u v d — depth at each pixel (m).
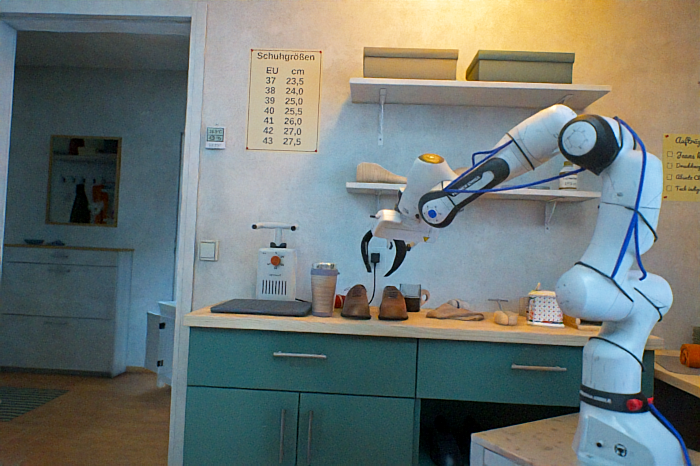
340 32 2.029
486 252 1.979
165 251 4.182
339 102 2.020
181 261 2.010
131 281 4.182
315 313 1.621
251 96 2.034
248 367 1.549
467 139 1.995
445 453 1.625
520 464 1.034
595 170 1.034
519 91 1.789
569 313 1.048
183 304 2.005
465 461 1.673
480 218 1.984
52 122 4.255
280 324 1.522
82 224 4.195
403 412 1.526
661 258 1.951
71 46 3.805
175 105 4.217
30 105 4.268
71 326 3.922
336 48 2.028
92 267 3.930
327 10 2.034
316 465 1.532
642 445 0.965
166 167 4.204
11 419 2.955
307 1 2.038
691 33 1.972
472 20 2.009
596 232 1.065
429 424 1.958
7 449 2.546
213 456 1.545
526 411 1.945
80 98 4.252
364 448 1.527
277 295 1.882
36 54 4.007
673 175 1.957
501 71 1.774
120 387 3.689
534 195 1.816
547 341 1.489
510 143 1.173
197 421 1.550
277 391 1.545
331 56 2.027
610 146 1.003
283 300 1.881
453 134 1.998
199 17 2.038
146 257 4.187
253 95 2.034
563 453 1.061
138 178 4.210
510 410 1.947
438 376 1.525
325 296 1.614
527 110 1.989
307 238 2.009
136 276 4.186
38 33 3.587
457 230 1.986
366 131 2.012
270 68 2.035
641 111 1.971
